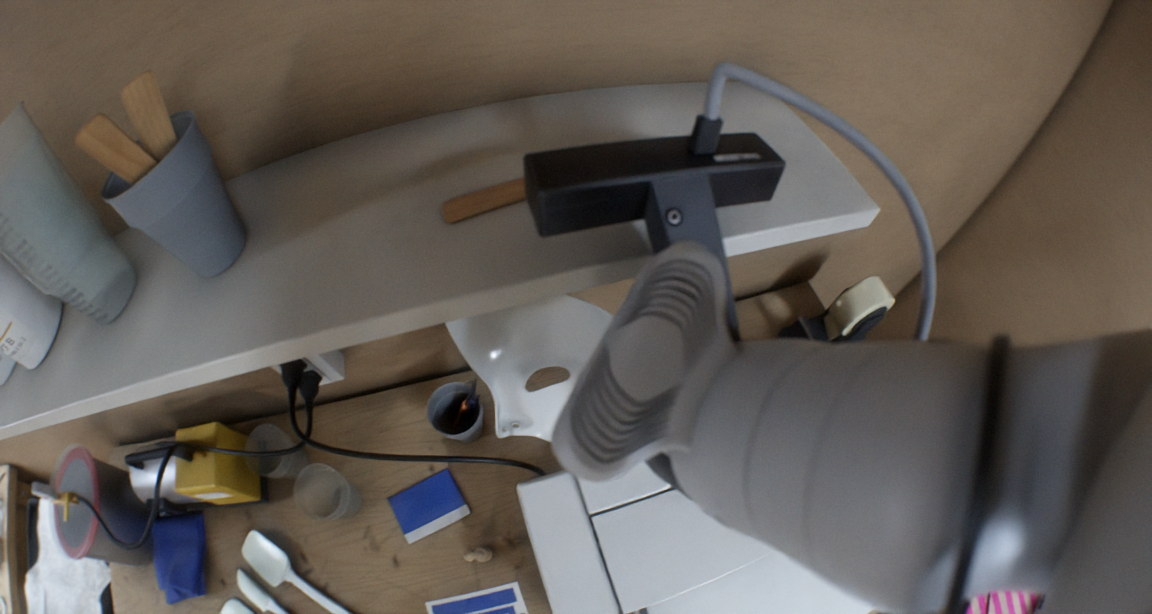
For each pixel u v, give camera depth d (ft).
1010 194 2.150
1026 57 1.076
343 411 1.897
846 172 0.879
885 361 0.261
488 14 0.748
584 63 0.923
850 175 0.875
